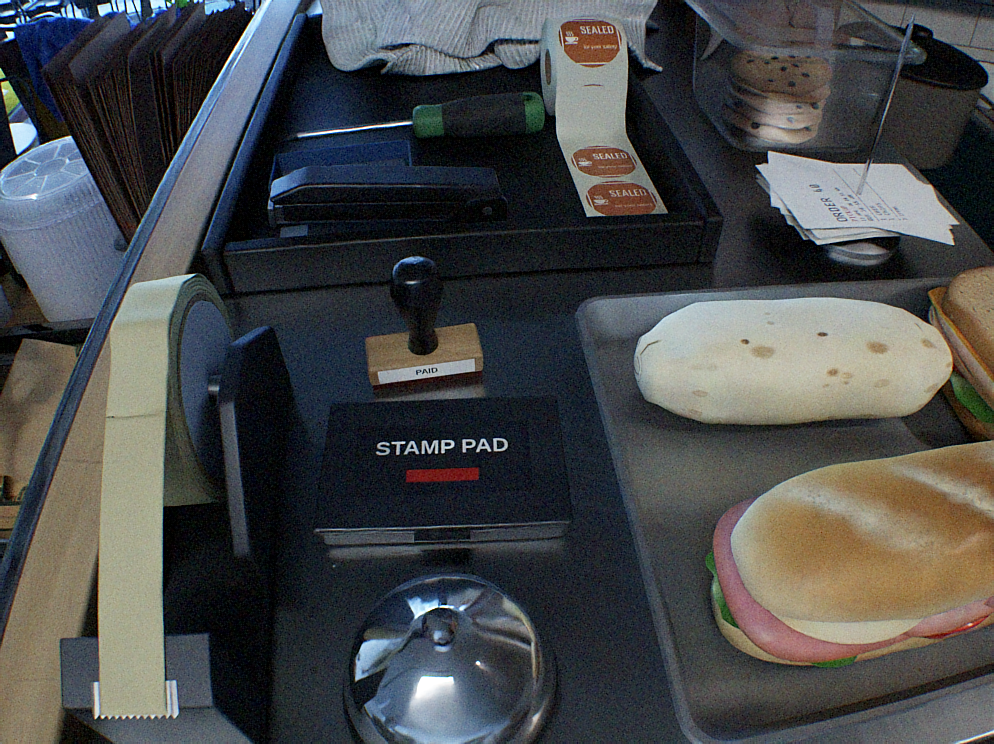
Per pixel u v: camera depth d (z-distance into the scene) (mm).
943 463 243
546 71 560
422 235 406
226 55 777
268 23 727
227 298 420
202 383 270
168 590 274
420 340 354
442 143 537
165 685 196
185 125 807
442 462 314
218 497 275
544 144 534
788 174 465
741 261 442
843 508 234
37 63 2495
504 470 311
